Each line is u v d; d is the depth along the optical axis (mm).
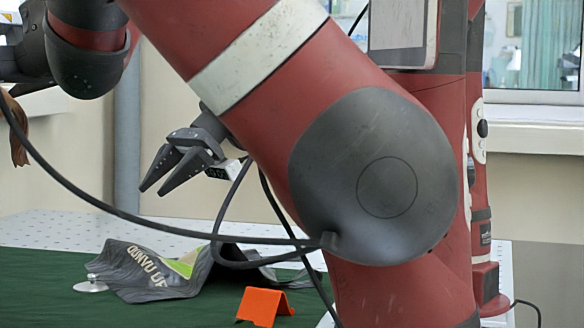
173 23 574
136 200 3184
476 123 1448
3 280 1625
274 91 575
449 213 626
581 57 3038
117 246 1720
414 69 795
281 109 579
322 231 623
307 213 618
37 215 2306
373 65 614
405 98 619
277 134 587
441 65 793
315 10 594
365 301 818
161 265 1631
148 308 1465
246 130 598
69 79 953
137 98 3145
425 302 799
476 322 829
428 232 617
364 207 597
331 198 598
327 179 592
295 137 584
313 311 1472
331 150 584
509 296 1604
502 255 1954
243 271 1644
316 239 612
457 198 636
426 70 791
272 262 639
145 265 1637
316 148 584
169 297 1511
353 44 610
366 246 616
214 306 1487
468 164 833
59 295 1528
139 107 3167
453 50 797
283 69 573
